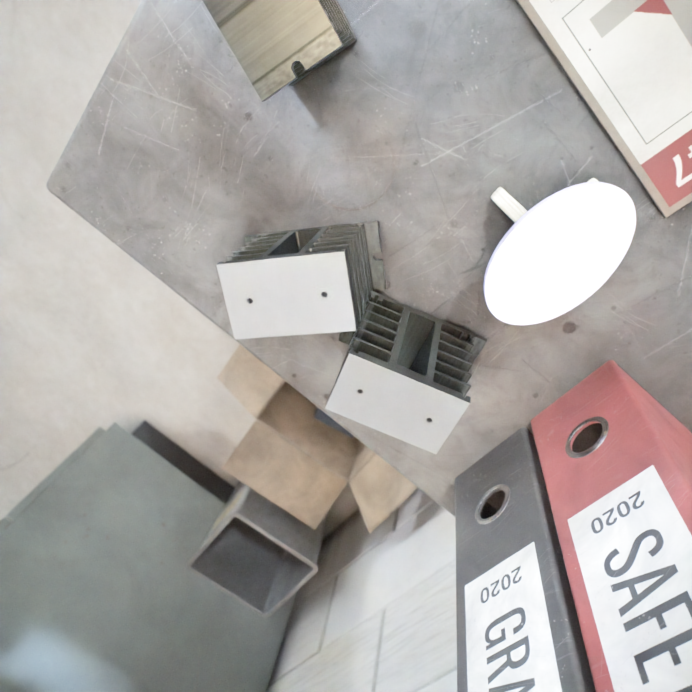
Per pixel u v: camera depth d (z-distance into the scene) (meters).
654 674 0.219
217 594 1.237
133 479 1.299
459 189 0.367
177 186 0.400
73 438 1.548
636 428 0.325
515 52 0.329
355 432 0.462
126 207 0.414
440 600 0.915
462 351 0.376
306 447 1.203
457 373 0.358
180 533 1.282
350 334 0.418
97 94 0.383
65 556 1.078
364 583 1.168
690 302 0.371
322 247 0.333
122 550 1.162
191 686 1.065
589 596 0.270
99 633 1.023
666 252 0.361
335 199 0.384
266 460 1.180
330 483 1.198
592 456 0.340
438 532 1.069
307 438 1.229
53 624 0.983
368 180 0.375
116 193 0.411
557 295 0.328
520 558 0.329
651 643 0.229
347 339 0.421
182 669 1.075
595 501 0.311
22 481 1.656
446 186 0.368
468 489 0.433
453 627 0.842
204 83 0.368
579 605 0.271
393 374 0.334
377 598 1.083
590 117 0.337
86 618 1.026
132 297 1.326
